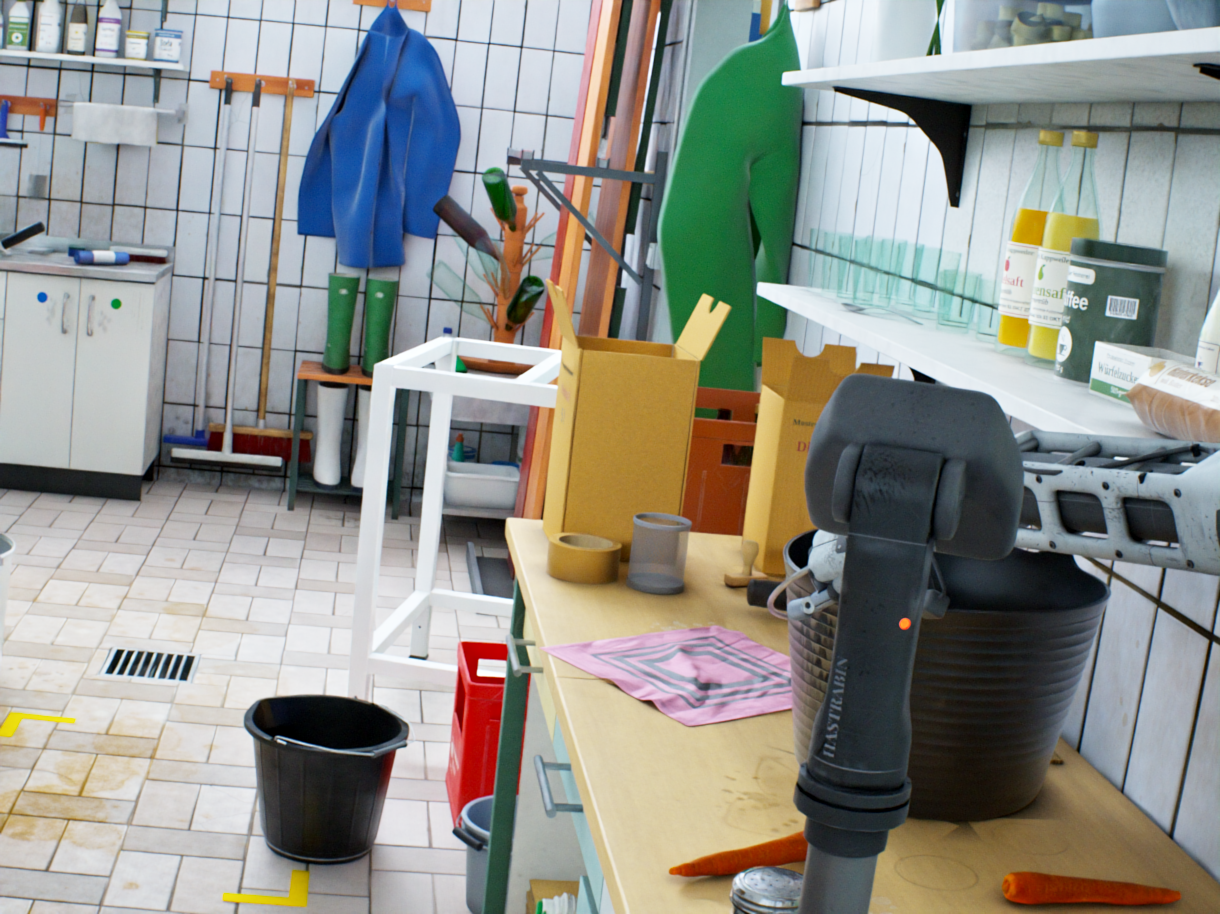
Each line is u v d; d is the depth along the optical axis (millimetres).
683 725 1807
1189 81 1486
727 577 2422
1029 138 2213
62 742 3707
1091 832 1608
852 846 723
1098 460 1125
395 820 3535
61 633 4467
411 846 3418
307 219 6365
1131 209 1883
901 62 1976
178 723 3930
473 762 3462
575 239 5059
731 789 1634
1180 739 1657
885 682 707
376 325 6152
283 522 6019
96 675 4178
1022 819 1628
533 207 6481
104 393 5913
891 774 717
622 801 1573
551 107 6421
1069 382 1710
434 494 4566
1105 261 1675
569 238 5204
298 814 3227
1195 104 1740
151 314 5886
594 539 2429
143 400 5937
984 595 1818
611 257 5108
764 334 3466
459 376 3846
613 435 2463
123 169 6242
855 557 704
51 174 6209
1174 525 1051
